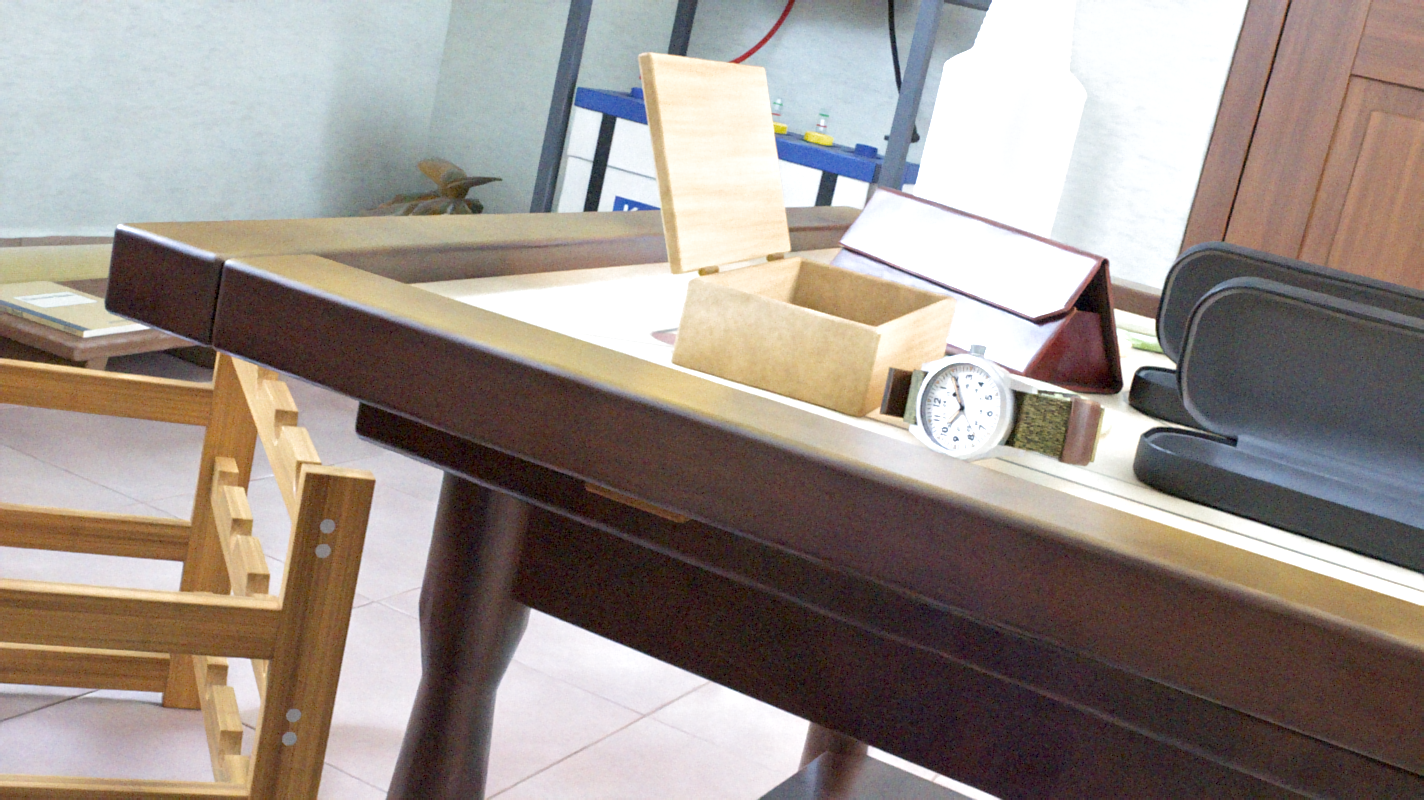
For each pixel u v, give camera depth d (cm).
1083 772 61.3
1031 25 101.8
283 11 288.2
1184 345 69.4
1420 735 46.3
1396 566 61.7
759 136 78.5
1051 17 101.9
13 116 246.6
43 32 247.0
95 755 130.5
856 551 52.5
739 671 67.1
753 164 77.2
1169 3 268.5
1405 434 67.8
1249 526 62.7
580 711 157.5
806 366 66.5
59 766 127.8
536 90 320.6
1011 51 102.1
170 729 137.1
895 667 64.1
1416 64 254.0
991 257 84.6
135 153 268.7
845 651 65.0
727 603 67.0
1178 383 70.0
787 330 66.6
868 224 91.6
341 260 67.9
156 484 191.9
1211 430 70.0
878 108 291.2
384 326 58.8
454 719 72.6
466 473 67.5
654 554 68.3
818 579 61.1
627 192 270.6
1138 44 271.2
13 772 125.5
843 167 253.9
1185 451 69.7
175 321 62.6
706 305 67.5
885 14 289.2
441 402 58.2
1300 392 69.2
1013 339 81.3
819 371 66.4
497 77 324.1
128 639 93.2
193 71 274.4
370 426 69.3
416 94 325.6
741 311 67.1
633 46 310.8
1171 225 271.5
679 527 63.4
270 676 96.4
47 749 129.8
